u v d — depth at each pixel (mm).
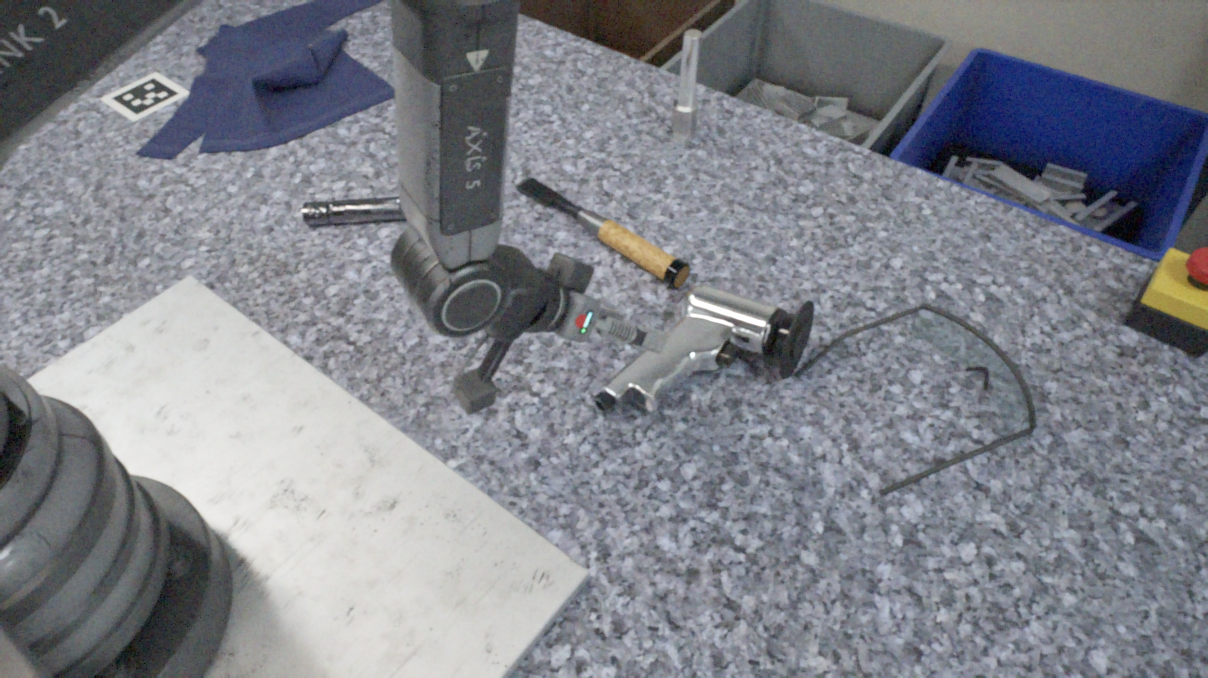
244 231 898
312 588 604
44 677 379
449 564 615
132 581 505
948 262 846
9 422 435
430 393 745
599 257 860
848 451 695
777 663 579
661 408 729
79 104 1072
